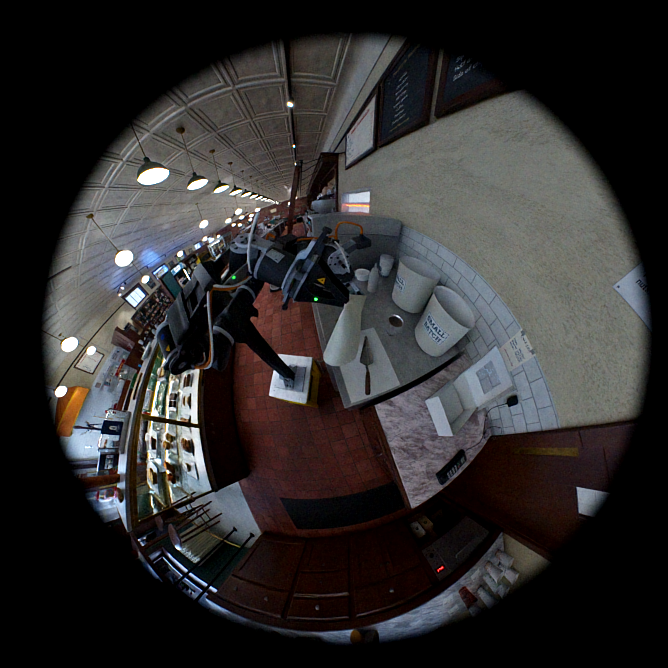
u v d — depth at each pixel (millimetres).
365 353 564
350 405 458
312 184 2014
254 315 417
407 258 629
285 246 177
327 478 752
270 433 997
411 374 522
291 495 526
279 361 693
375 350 585
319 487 664
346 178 891
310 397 1148
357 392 486
